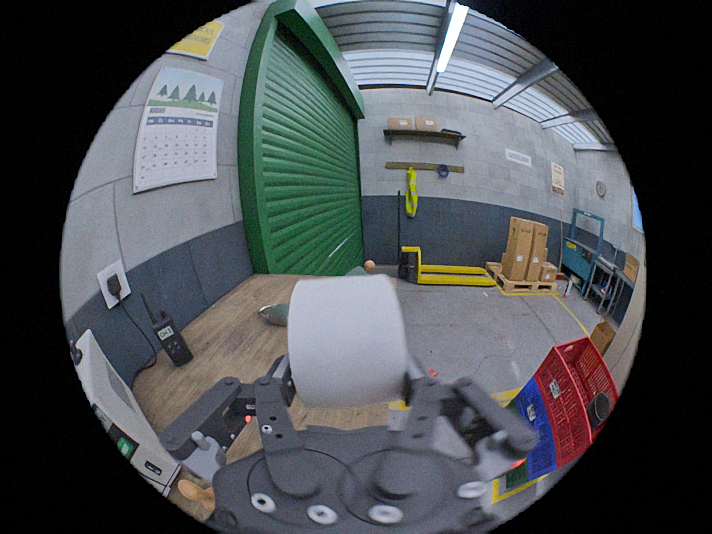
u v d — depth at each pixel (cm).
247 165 54.1
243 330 40.1
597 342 30.5
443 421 81.3
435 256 291.5
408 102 193.8
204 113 29.7
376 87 192.7
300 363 9.0
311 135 101.8
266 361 31.8
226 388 6.4
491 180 217.4
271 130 63.5
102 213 9.9
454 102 174.0
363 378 9.1
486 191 227.5
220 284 54.9
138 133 11.2
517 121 149.1
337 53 75.0
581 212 142.4
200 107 26.8
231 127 44.7
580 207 154.9
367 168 256.2
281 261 85.4
